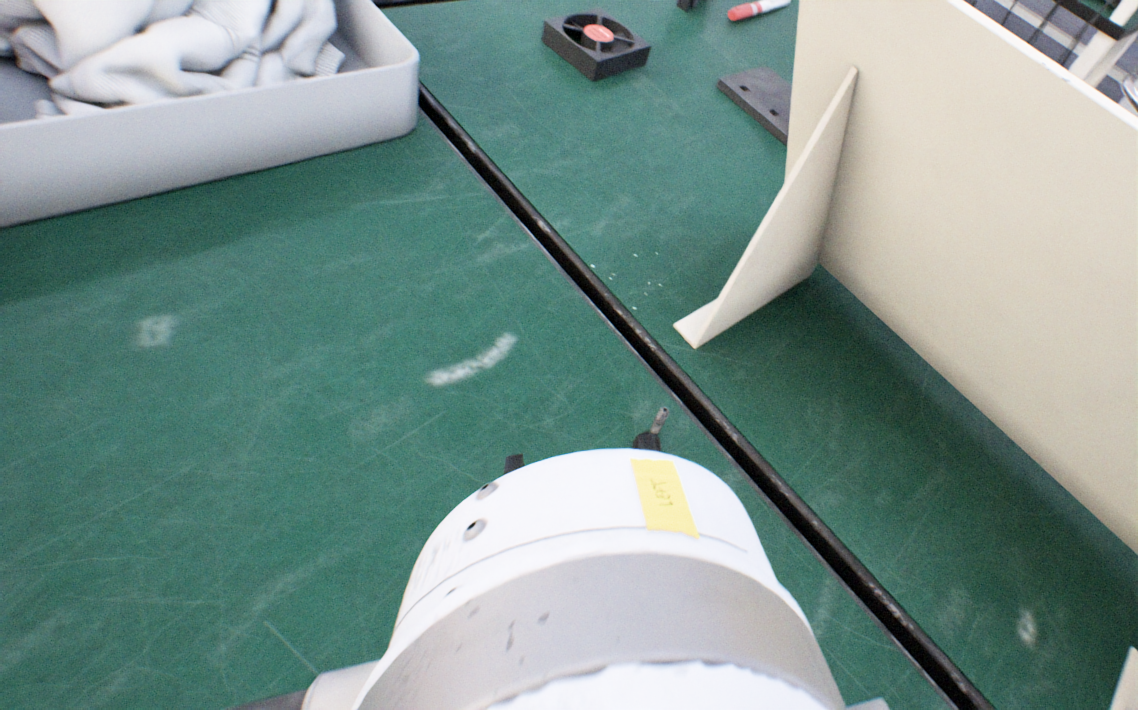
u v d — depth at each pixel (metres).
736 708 0.078
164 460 0.334
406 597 0.128
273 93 0.440
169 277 0.399
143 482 0.325
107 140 0.391
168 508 0.321
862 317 0.575
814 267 0.582
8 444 0.320
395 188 0.504
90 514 0.311
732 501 0.149
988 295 0.407
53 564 0.295
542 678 0.079
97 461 0.325
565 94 0.656
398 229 0.478
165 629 0.292
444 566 0.124
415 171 0.522
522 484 0.139
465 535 0.128
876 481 0.464
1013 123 0.299
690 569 0.099
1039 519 0.487
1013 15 4.016
